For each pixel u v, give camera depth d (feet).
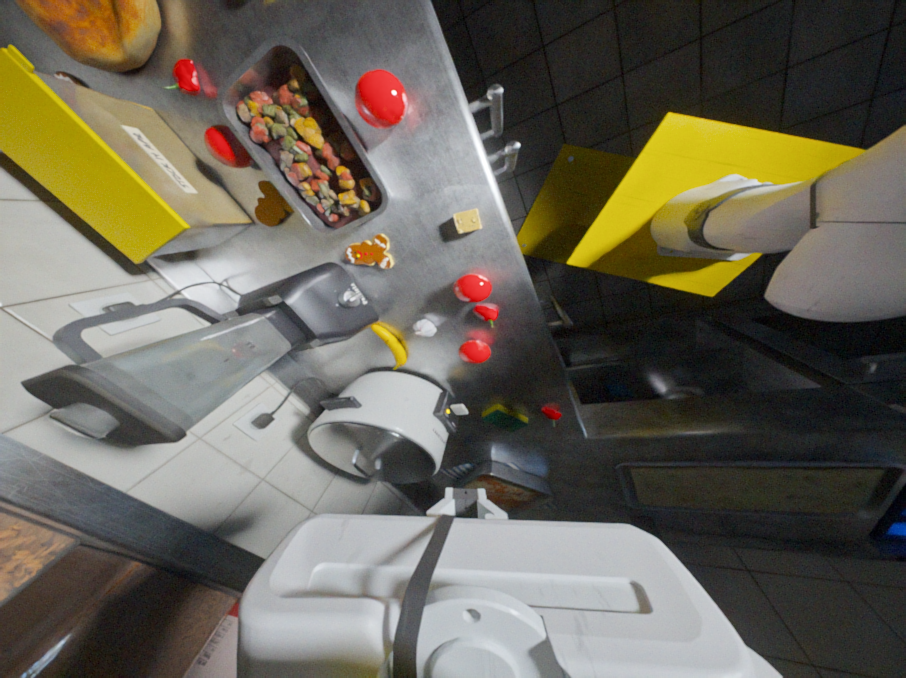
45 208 1.511
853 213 0.807
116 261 1.704
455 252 1.600
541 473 2.877
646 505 2.762
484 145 3.464
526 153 3.426
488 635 0.315
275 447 2.196
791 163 1.496
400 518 0.527
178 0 1.170
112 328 1.566
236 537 1.786
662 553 0.427
